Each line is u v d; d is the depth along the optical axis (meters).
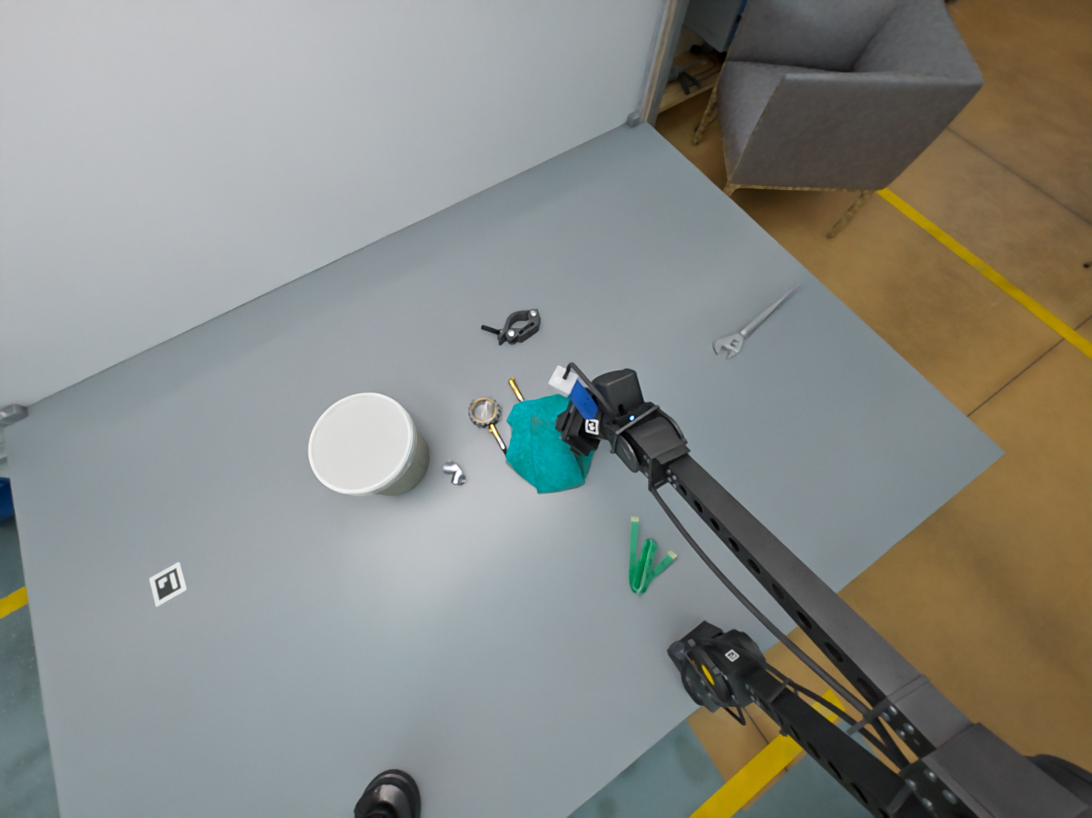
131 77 0.588
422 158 0.942
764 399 0.886
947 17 1.438
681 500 0.811
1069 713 1.293
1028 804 0.212
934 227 2.006
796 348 0.929
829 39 1.637
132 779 0.665
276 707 0.697
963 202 2.061
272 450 0.862
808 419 0.867
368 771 0.663
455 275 1.019
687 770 1.257
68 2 0.507
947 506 1.528
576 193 1.111
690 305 0.975
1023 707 1.301
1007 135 2.228
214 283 0.913
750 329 0.922
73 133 0.602
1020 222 2.009
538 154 1.123
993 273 1.902
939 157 2.176
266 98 0.693
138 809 0.651
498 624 0.737
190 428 0.883
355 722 0.687
